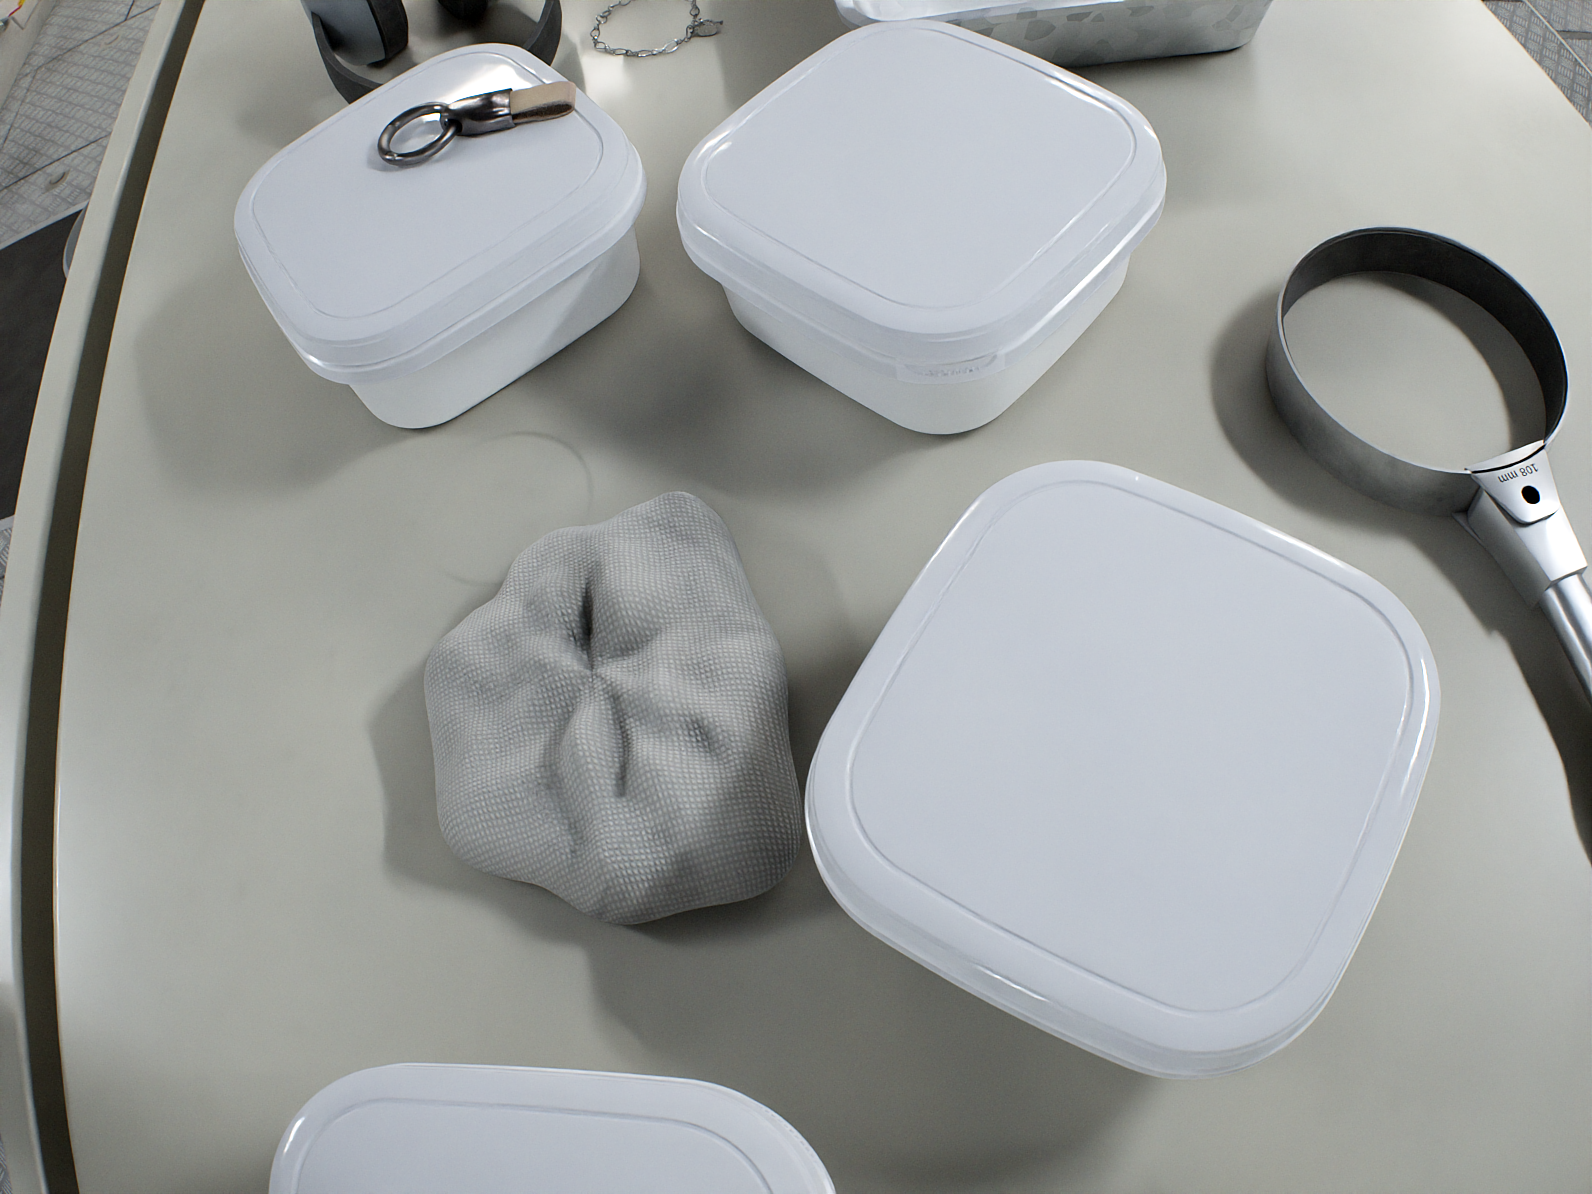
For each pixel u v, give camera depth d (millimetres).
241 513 471
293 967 375
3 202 2624
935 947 295
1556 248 462
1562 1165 288
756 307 449
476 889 382
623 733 365
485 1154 275
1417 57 532
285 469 480
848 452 449
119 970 379
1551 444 396
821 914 366
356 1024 363
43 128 2775
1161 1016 274
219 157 600
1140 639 321
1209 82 531
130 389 519
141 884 395
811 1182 268
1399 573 397
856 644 410
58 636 519
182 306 542
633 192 452
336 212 450
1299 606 321
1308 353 447
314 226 449
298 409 495
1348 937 277
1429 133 503
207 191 586
